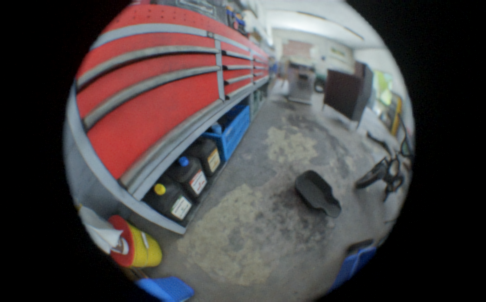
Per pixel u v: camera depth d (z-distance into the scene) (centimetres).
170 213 37.1
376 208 23.8
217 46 40.1
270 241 38.6
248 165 81.0
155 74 20.5
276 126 124.6
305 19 215.5
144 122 21.9
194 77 35.1
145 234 28.4
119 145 15.5
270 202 57.1
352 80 83.0
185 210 47.1
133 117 18.4
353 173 60.2
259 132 115.4
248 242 39.4
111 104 10.4
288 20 282.2
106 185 10.8
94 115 6.7
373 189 38.6
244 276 23.2
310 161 79.2
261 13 208.0
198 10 20.6
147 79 17.9
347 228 28.9
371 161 63.0
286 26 365.7
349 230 26.9
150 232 35.7
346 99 107.5
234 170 77.8
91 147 7.4
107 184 11.2
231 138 85.5
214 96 50.9
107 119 11.2
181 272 20.6
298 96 197.9
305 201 52.6
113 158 13.8
